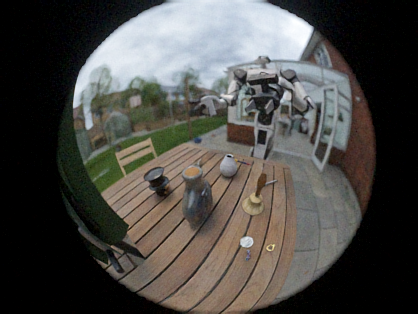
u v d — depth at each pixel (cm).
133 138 410.2
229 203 34.1
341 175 104.9
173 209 31.1
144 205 30.4
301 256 31.7
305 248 37.5
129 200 30.7
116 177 139.8
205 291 6.3
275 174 47.0
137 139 400.4
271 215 27.1
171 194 37.5
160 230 22.6
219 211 31.1
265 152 83.5
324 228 43.2
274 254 14.4
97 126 328.9
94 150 316.1
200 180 22.8
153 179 29.5
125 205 27.6
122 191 34.1
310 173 143.3
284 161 192.1
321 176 127.2
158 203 33.0
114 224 9.9
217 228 25.3
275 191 36.8
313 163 173.1
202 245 20.1
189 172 22.6
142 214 26.4
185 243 20.1
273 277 7.4
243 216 28.6
